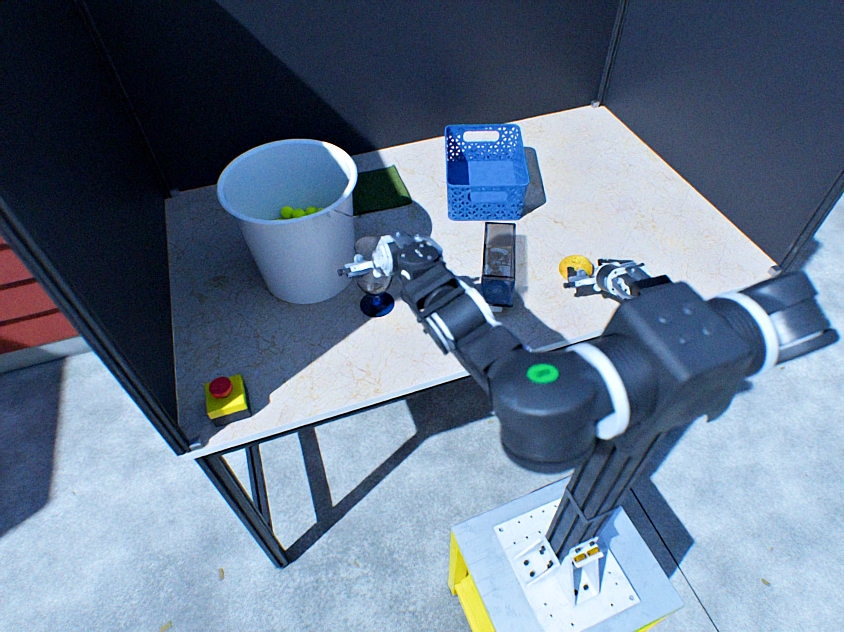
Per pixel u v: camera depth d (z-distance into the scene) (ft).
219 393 3.250
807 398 6.298
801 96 3.664
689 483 5.680
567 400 1.710
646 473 5.759
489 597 3.609
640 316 1.870
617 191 4.819
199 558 5.299
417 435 6.097
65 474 5.884
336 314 3.970
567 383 1.761
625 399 1.784
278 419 3.424
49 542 5.426
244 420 3.424
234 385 3.382
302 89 4.634
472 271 4.222
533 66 5.198
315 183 4.102
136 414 6.343
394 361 3.691
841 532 5.333
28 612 5.024
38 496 5.733
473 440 6.044
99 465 5.943
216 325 3.926
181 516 5.566
